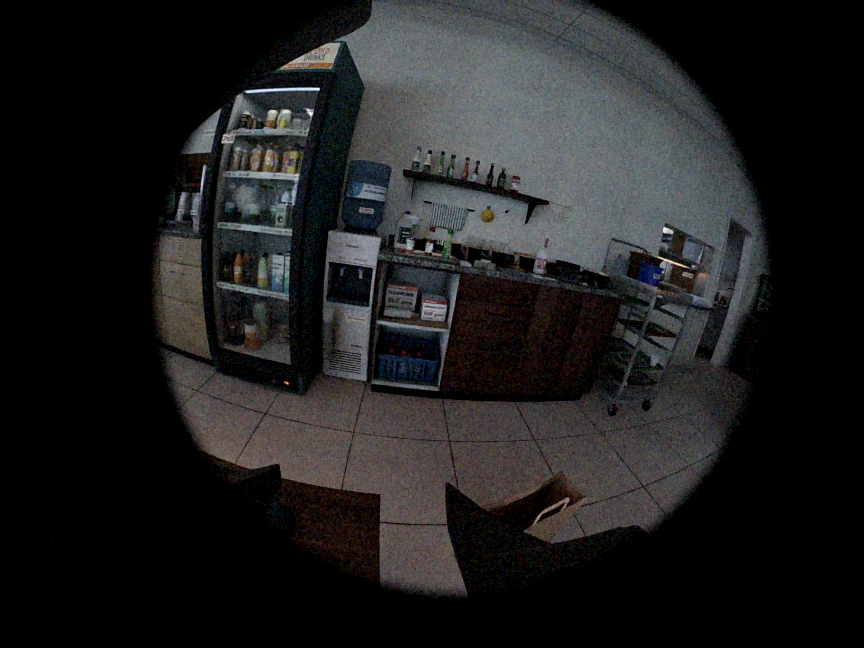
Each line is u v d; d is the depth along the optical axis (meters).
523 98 1.736
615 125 1.881
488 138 1.783
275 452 0.955
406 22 1.443
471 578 0.053
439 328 1.575
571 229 2.045
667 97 1.772
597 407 1.867
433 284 1.965
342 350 1.622
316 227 1.353
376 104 1.602
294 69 0.935
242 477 0.064
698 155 2.072
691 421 1.665
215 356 1.211
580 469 1.228
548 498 0.819
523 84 1.706
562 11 1.228
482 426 1.530
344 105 1.276
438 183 1.814
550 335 1.682
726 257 3.632
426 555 0.692
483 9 1.396
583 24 1.299
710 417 1.700
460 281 1.506
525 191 1.918
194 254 1.087
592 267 2.156
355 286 1.652
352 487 0.928
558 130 1.834
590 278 1.774
